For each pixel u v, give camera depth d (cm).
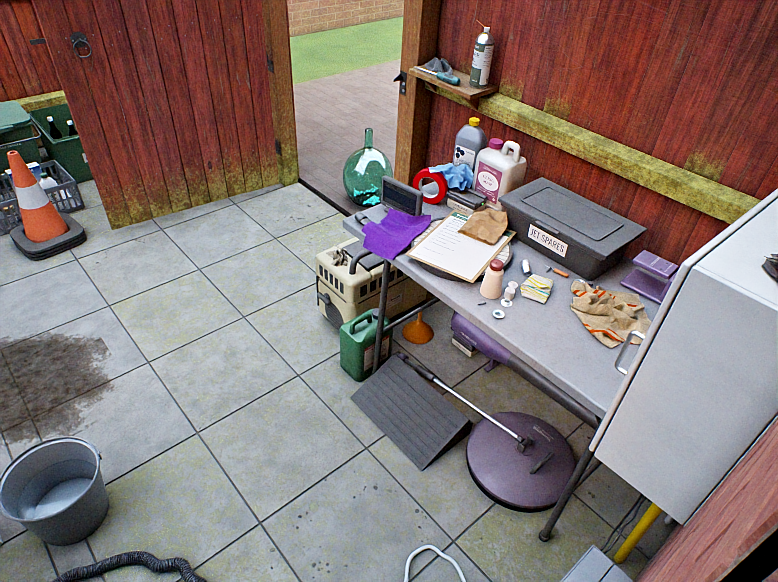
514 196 174.5
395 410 209.5
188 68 265.8
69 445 174.1
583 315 150.3
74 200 306.7
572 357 139.0
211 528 176.2
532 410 217.9
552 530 180.7
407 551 173.3
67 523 160.9
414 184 190.9
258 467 193.4
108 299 256.1
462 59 207.5
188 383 220.4
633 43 158.0
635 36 156.8
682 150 160.0
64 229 284.6
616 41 161.8
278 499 184.6
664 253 177.3
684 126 156.7
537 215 166.4
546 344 142.1
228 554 170.2
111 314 248.6
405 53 215.2
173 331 242.2
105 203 279.6
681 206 166.7
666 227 173.0
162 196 295.3
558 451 194.6
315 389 221.1
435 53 216.0
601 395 130.0
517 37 186.0
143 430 202.8
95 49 239.0
